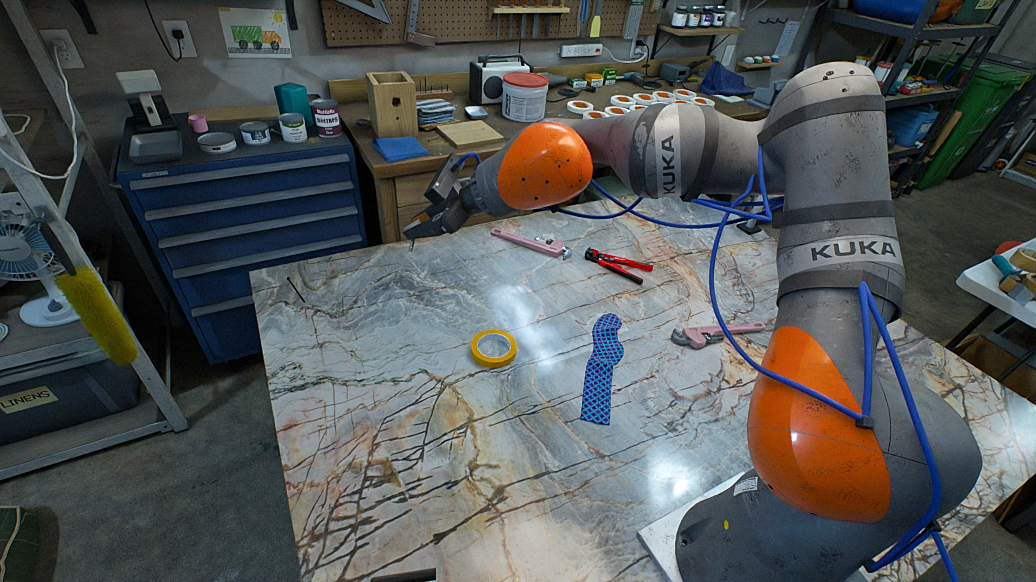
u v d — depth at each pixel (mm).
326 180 1668
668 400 1076
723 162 688
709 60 2789
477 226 1567
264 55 1790
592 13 2269
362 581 750
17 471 1575
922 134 3420
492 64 2045
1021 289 1568
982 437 1067
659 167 689
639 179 712
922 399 516
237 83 1802
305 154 1584
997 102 3627
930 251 3269
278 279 1285
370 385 1041
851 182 572
